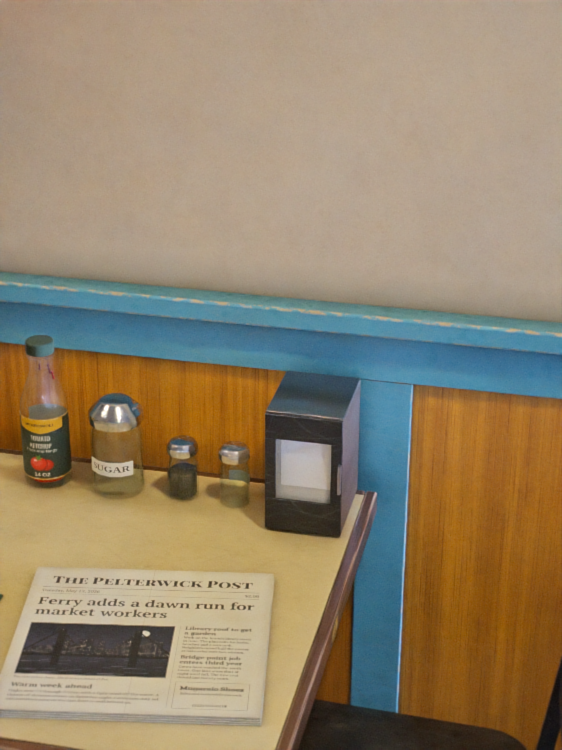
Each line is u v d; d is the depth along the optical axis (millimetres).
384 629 2185
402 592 2153
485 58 1828
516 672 2176
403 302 1985
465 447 2042
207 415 2110
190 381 2093
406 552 2132
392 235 1950
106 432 2158
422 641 2189
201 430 2122
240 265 2014
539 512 2059
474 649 2175
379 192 1929
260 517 1995
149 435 2144
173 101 1938
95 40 1927
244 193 1970
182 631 1749
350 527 1973
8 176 2034
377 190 1928
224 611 1786
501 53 1821
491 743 2019
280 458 1924
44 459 2034
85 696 1641
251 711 1619
